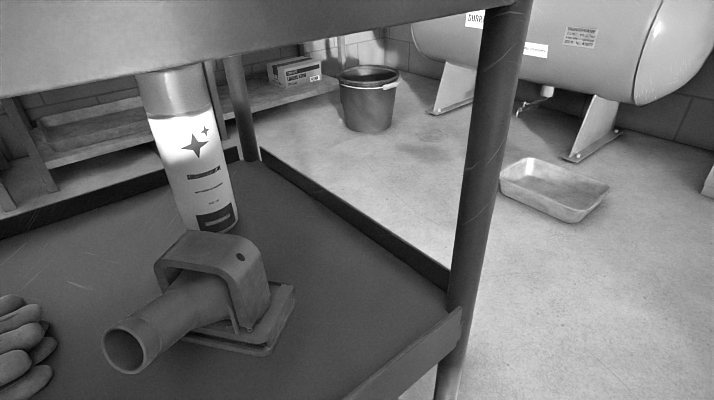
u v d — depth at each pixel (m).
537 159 1.459
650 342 0.867
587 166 1.545
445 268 0.386
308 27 0.141
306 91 2.067
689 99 1.614
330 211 0.520
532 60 1.528
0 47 0.093
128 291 0.407
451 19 1.710
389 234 0.439
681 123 1.664
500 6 0.208
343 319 0.368
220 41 0.124
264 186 0.579
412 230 1.232
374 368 0.325
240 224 0.501
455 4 0.185
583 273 1.052
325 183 1.493
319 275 0.419
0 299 0.372
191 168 0.426
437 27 1.784
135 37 0.109
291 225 0.496
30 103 1.706
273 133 1.913
